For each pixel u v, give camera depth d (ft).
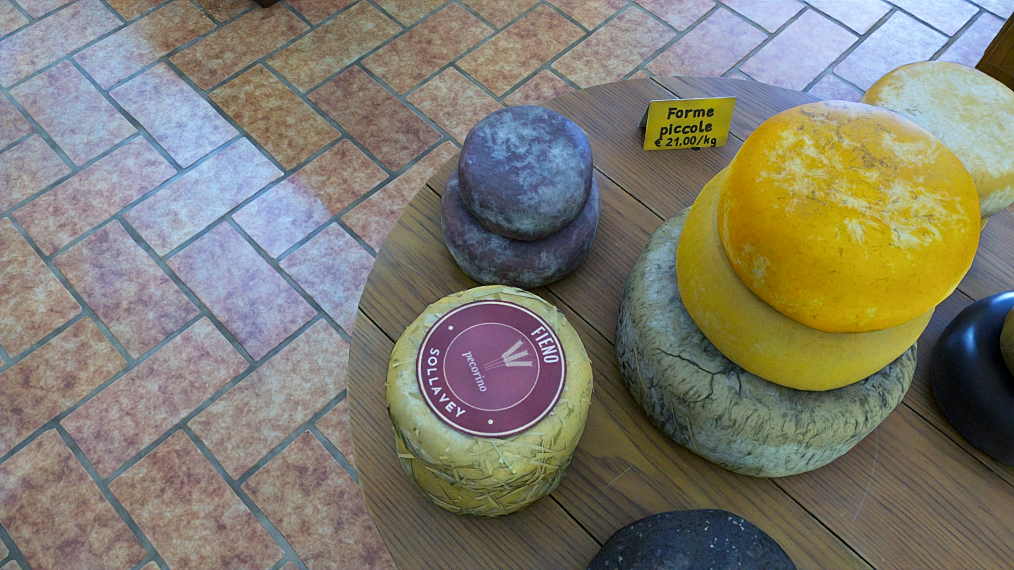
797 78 5.964
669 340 1.644
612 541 1.573
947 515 1.786
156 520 4.208
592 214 1.958
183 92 5.747
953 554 1.742
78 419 4.480
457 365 1.511
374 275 2.068
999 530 1.771
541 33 6.143
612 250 2.125
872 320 1.295
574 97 2.402
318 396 4.585
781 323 1.419
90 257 5.022
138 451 4.396
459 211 1.944
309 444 4.438
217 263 5.022
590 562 1.716
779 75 5.975
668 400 1.692
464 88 5.832
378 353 1.955
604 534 1.747
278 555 4.132
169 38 6.021
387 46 6.032
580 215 1.943
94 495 4.267
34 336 4.735
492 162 1.818
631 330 1.742
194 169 5.394
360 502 4.282
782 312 1.363
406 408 1.479
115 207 5.222
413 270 2.079
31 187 5.287
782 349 1.441
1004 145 1.818
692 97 2.414
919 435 1.880
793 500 1.796
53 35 6.009
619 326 1.834
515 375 1.503
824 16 6.325
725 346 1.542
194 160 5.434
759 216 1.298
